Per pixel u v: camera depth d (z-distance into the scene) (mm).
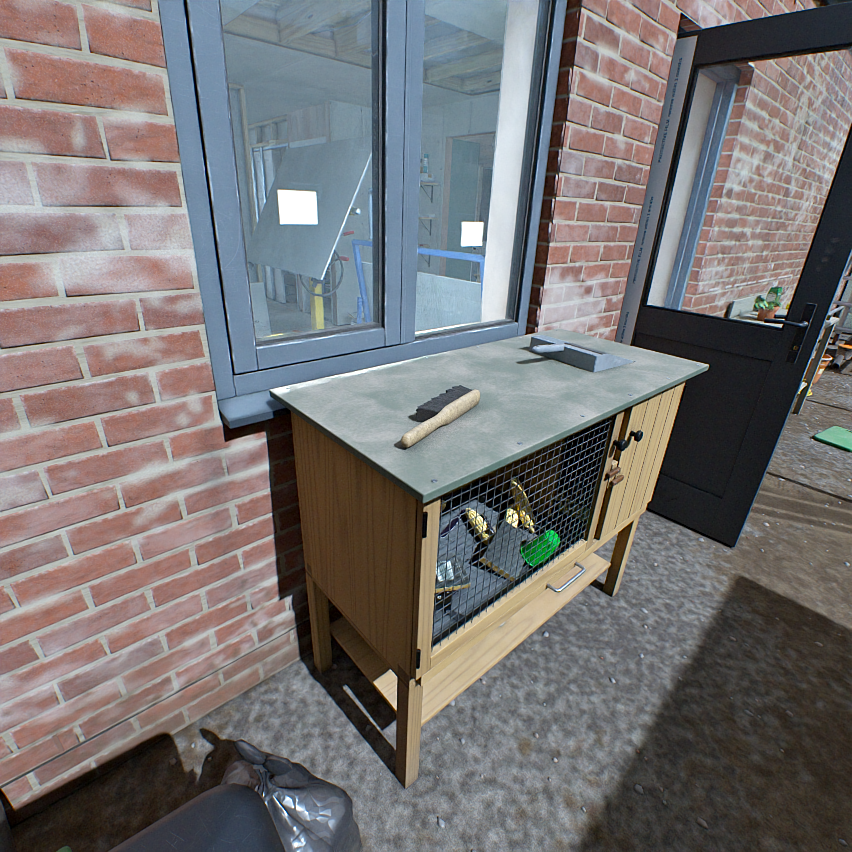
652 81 1712
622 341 2249
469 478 774
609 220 1836
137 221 834
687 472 2193
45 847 1031
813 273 1656
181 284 917
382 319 1342
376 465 794
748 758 1277
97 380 879
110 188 789
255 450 1153
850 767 1256
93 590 1006
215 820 393
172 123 817
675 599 1825
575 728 1345
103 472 940
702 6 1764
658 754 1283
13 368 786
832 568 2018
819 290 1656
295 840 839
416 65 1131
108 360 879
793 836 1106
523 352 1460
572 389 1166
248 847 379
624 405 1095
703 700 1436
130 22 731
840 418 3651
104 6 702
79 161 752
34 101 692
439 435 898
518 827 1116
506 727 1342
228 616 1273
